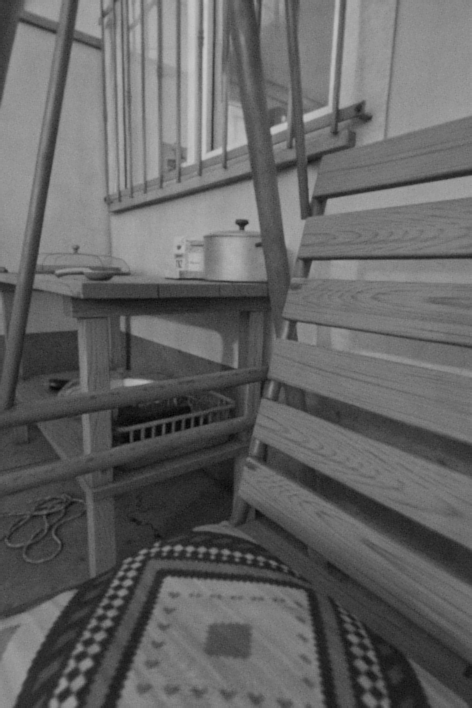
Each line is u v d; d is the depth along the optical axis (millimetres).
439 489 367
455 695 275
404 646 397
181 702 234
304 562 510
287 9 492
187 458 1038
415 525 874
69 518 1227
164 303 904
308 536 467
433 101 758
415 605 366
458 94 722
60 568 1030
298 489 489
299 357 523
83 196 1979
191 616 307
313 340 1054
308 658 271
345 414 995
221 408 1081
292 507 491
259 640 283
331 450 462
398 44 799
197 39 1233
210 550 382
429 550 854
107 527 921
